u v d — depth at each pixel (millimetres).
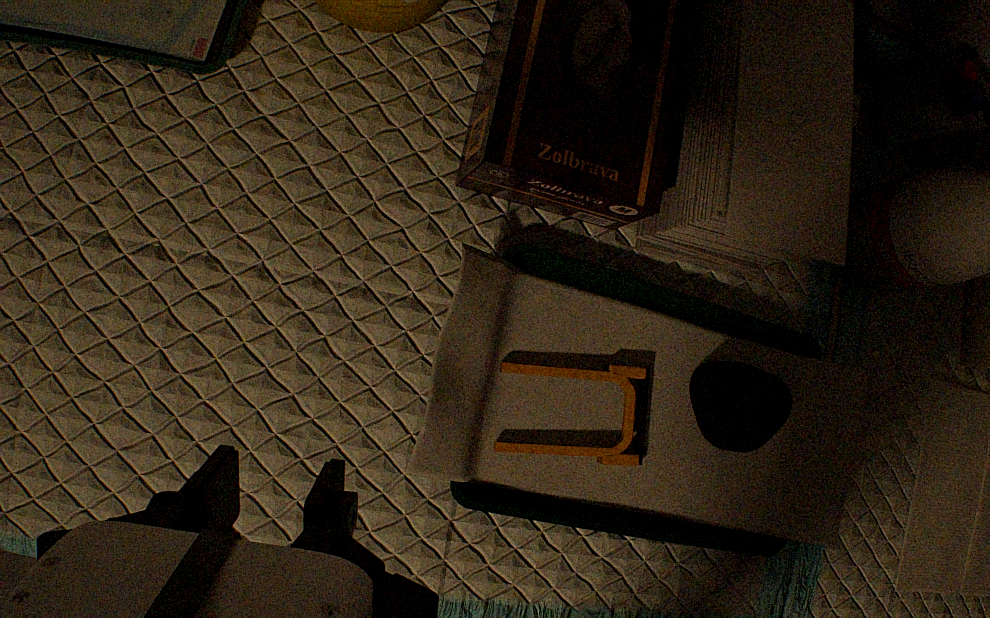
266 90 457
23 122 396
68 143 409
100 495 425
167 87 432
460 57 505
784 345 609
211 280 449
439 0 454
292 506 472
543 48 453
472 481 509
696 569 586
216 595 178
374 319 489
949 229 523
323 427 478
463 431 490
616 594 560
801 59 474
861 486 650
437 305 505
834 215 485
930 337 681
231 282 454
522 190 490
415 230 498
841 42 488
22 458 404
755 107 459
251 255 458
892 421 663
